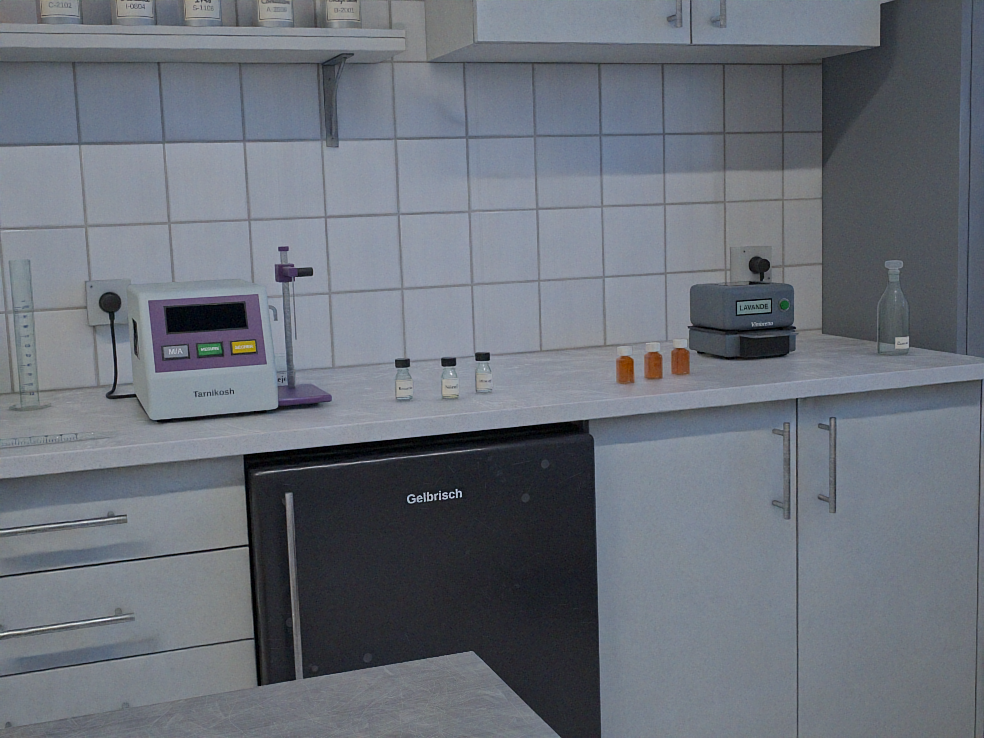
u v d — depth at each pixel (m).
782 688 2.216
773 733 2.220
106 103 2.278
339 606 1.869
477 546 1.936
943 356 2.345
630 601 2.088
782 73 2.762
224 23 2.334
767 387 2.087
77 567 1.775
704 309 2.453
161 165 2.324
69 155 2.266
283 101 2.388
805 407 2.165
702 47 2.396
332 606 1.865
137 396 2.081
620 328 2.694
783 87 2.767
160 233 2.337
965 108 2.393
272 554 1.824
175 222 2.345
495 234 2.569
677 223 2.712
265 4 2.232
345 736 0.808
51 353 2.294
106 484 1.769
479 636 1.954
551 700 2.012
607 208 2.650
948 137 2.426
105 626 1.791
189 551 1.821
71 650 1.778
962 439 2.293
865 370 2.201
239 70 2.355
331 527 1.850
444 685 0.887
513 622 1.972
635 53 2.458
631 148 2.654
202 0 2.188
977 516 2.325
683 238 2.722
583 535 1.998
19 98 2.226
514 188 2.572
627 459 2.055
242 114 2.366
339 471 1.845
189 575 1.825
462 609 1.939
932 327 2.512
